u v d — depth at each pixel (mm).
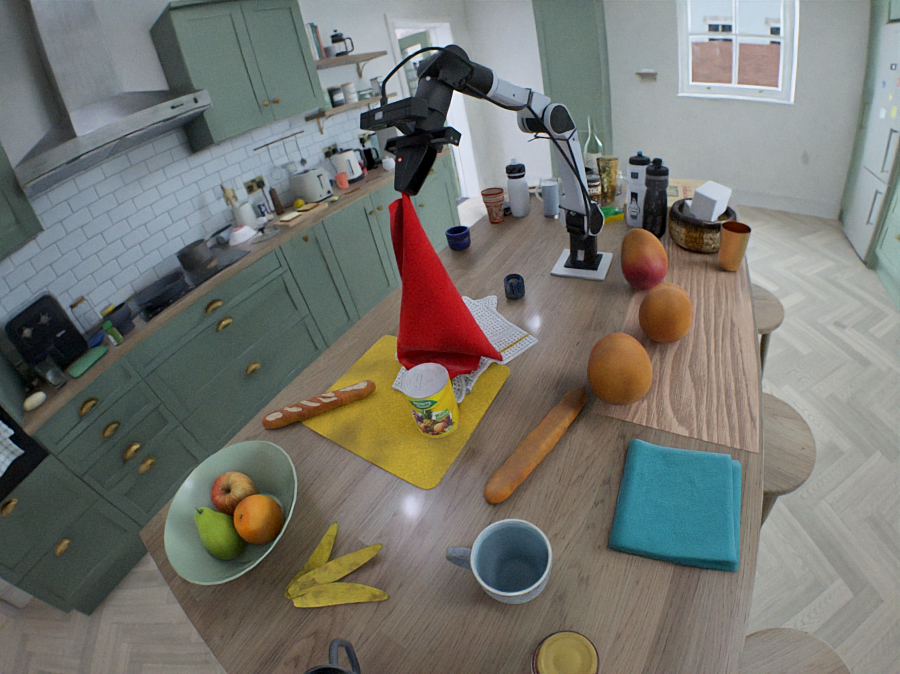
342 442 622
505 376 686
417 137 508
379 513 505
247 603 400
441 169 2769
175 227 1717
